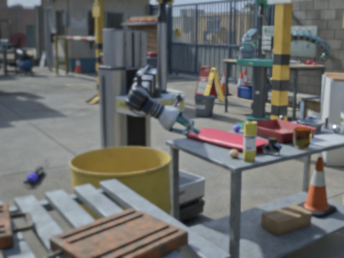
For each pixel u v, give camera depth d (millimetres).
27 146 3875
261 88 5019
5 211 931
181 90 8750
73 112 5745
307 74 8860
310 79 8810
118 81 2303
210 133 1851
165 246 833
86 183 1417
